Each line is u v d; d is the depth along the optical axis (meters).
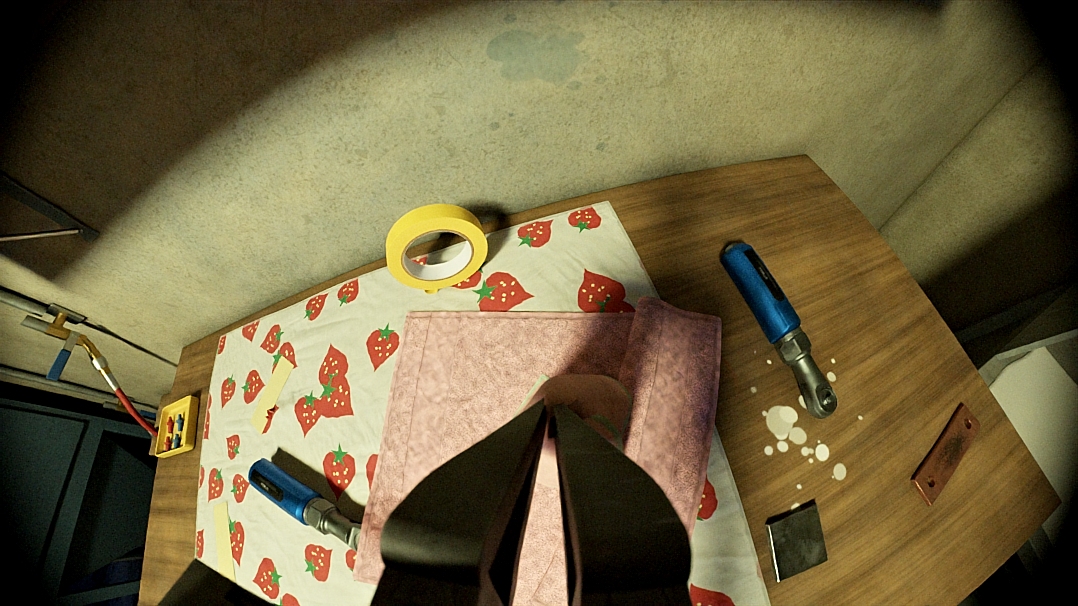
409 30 0.210
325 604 0.219
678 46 0.264
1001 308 0.428
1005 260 0.402
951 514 0.146
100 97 0.127
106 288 0.278
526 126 0.334
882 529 0.167
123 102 0.141
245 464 0.315
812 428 0.240
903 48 0.240
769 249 0.349
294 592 0.226
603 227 0.405
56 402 0.472
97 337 0.344
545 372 0.323
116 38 0.106
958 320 0.563
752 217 0.378
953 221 0.529
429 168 0.350
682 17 0.234
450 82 0.267
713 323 0.315
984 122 0.369
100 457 0.501
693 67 0.288
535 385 0.316
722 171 0.428
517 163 0.376
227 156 0.236
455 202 0.405
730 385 0.284
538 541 0.242
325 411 0.341
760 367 0.285
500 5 0.210
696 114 0.349
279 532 0.265
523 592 0.217
